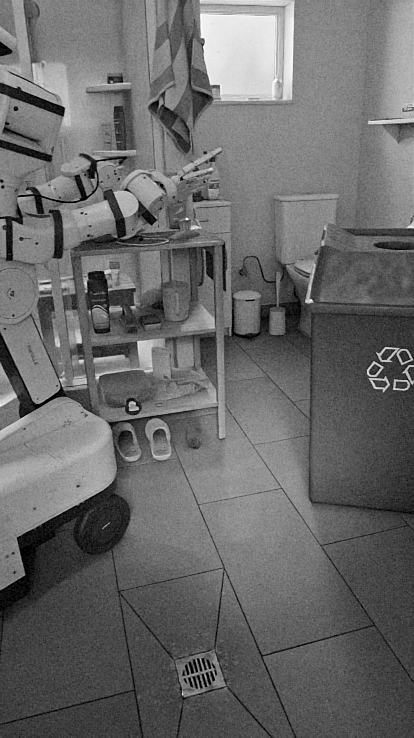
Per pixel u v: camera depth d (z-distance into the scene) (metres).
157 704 1.156
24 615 1.388
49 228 1.218
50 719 1.130
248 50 3.103
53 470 1.359
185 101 1.947
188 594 1.440
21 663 1.257
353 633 1.309
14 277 1.304
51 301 2.412
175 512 1.761
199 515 1.743
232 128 3.100
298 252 3.316
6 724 1.122
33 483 1.322
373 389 1.555
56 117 1.109
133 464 2.029
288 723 1.109
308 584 1.459
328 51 3.077
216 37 3.032
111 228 1.292
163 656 1.266
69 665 1.250
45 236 1.211
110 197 1.272
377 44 3.023
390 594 1.417
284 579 1.479
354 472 1.687
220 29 3.022
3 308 1.304
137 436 2.221
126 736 1.094
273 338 3.249
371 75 3.121
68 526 1.710
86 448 1.432
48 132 1.120
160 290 2.177
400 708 1.130
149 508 1.784
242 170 3.207
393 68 2.916
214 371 2.815
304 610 1.379
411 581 1.456
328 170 3.347
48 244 1.225
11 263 1.289
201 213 2.959
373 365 1.524
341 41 3.074
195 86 1.991
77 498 1.437
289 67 3.082
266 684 1.192
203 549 1.597
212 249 1.936
